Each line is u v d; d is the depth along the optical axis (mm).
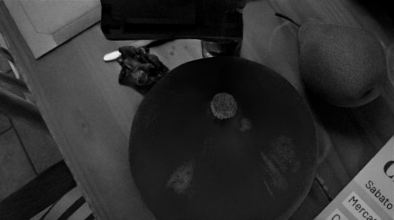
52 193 767
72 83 505
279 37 512
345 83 427
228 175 350
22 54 516
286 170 361
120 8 332
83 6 525
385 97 489
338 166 470
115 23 335
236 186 351
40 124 734
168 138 363
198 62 403
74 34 517
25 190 770
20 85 742
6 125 1281
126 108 495
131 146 396
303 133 375
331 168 470
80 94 501
